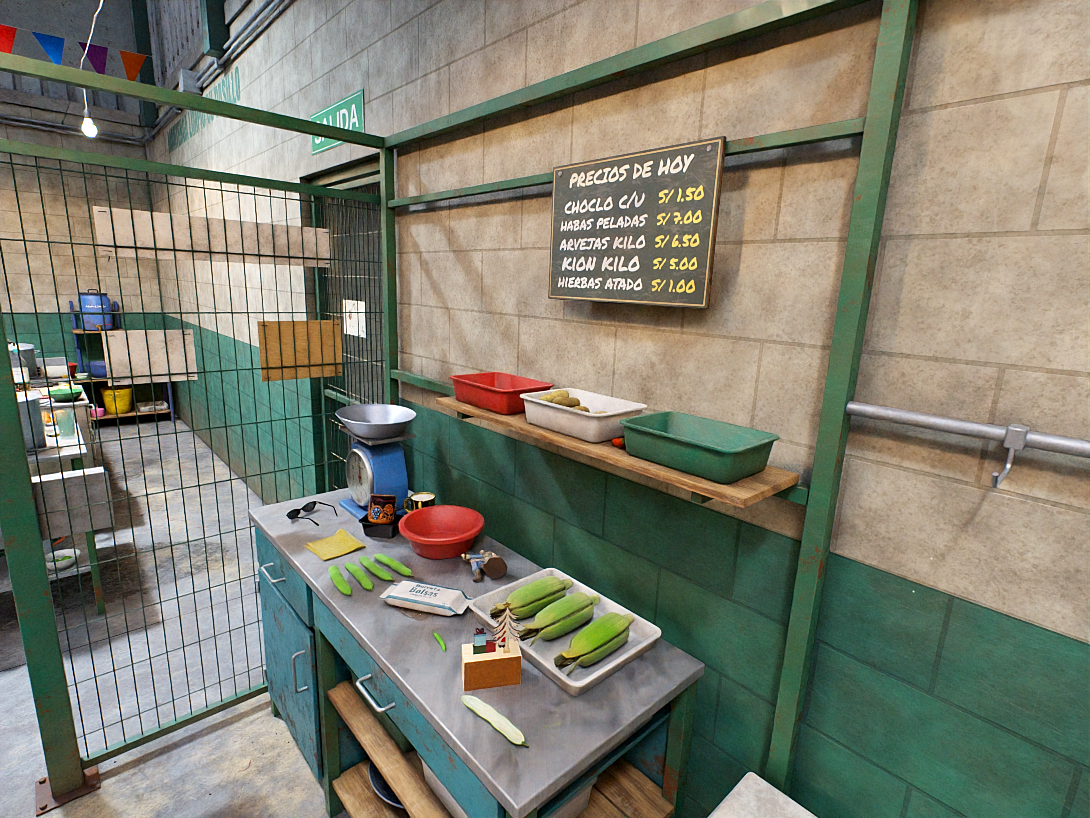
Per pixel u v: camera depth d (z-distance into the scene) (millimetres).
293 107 2858
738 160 1148
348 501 2066
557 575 1567
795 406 1122
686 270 1196
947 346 922
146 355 1780
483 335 1878
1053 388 831
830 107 1008
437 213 1995
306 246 2044
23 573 1639
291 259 2018
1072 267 800
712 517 1297
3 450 1560
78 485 1752
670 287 1231
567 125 1484
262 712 2194
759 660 1251
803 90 1039
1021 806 923
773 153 1093
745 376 1194
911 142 924
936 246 916
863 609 1071
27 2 5358
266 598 1974
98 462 4930
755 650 1256
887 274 973
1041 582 869
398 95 2093
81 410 3425
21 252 5558
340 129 1985
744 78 1118
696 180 1153
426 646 1296
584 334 1530
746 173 1138
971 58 855
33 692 1709
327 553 1696
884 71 890
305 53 2668
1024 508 873
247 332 3983
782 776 1177
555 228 1474
